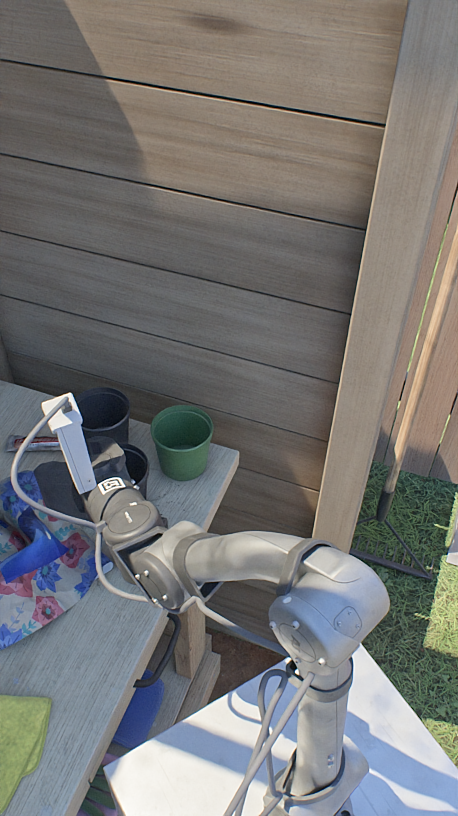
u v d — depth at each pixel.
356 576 0.554
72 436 0.846
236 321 1.145
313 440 1.271
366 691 0.985
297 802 0.755
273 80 0.859
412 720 0.959
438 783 0.908
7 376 1.453
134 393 1.364
